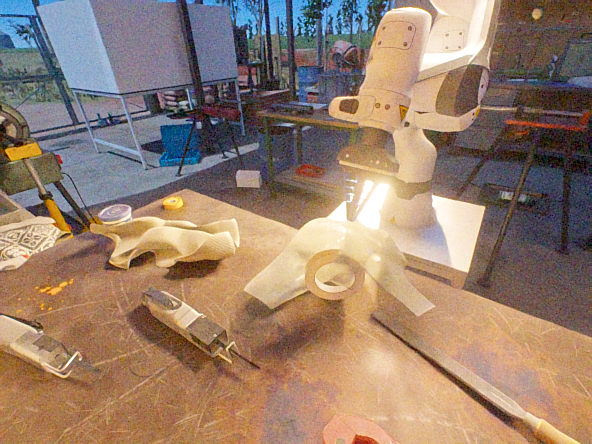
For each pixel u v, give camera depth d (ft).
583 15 9.947
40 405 1.417
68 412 1.386
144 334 1.748
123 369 1.563
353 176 7.480
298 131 9.683
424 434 1.268
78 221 7.008
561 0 10.080
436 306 1.867
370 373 1.506
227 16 12.998
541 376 1.468
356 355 1.594
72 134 17.351
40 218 3.110
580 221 7.882
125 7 9.822
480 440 1.244
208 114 10.449
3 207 3.487
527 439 1.242
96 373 1.479
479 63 1.493
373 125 1.571
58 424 1.343
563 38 10.447
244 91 28.964
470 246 2.609
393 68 1.474
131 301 1.977
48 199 5.023
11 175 5.401
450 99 1.576
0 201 3.600
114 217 2.557
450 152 12.629
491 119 11.218
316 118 7.306
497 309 1.833
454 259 2.464
